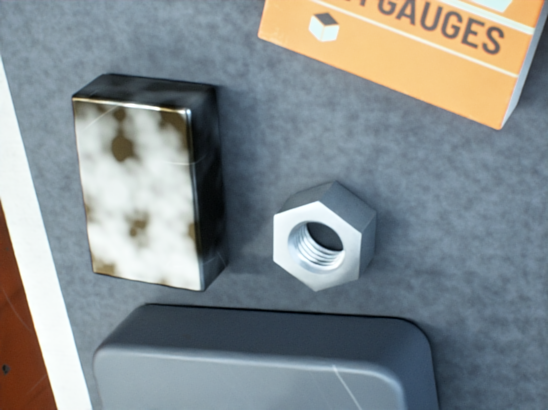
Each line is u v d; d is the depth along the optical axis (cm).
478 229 45.2
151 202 47.0
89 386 55.1
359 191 46.3
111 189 47.4
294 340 47.4
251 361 46.9
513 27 39.5
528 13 39.1
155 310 51.1
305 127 46.0
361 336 46.9
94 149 46.9
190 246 47.2
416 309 47.5
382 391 45.3
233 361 47.2
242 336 48.2
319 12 41.6
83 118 46.5
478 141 43.8
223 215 48.5
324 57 42.2
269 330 48.3
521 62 39.9
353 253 45.5
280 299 49.5
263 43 45.2
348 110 45.1
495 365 47.2
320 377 46.0
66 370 67.3
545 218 44.0
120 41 47.3
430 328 47.6
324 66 44.7
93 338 53.9
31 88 49.7
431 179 45.0
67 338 66.3
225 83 46.4
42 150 50.7
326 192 45.6
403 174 45.3
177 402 49.0
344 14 41.3
